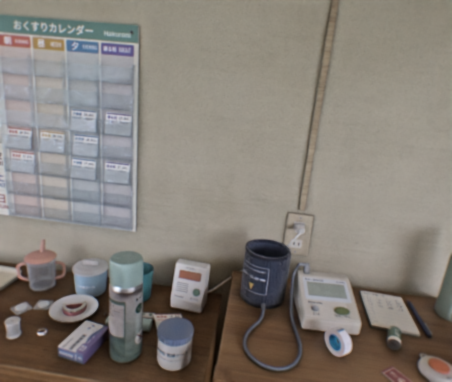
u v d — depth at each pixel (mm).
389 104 892
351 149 934
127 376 734
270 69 903
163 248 1084
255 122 944
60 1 919
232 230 1039
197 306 953
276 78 907
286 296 927
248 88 922
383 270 1017
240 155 974
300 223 999
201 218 1041
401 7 830
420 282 1014
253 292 862
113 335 748
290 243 945
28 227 1121
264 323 809
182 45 913
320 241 1016
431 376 675
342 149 937
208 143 976
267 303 861
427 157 916
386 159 930
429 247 982
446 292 879
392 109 894
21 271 1057
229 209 1022
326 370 684
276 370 668
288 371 673
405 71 867
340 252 1018
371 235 993
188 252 1077
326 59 871
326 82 896
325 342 764
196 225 1049
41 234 1122
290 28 871
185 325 782
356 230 994
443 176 925
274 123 939
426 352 761
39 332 836
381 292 990
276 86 913
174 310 965
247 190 1000
